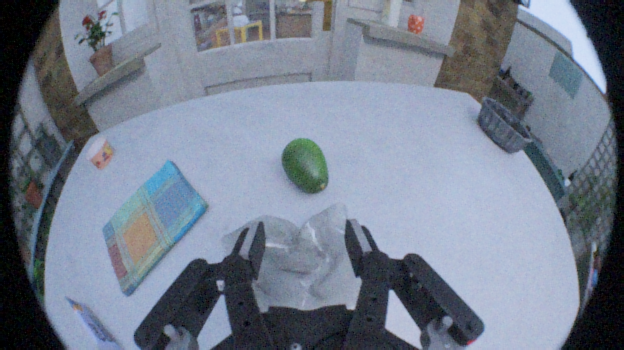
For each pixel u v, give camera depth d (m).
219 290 0.074
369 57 0.726
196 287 0.062
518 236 0.229
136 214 0.228
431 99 0.573
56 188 0.310
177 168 0.307
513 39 1.131
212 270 0.077
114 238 0.188
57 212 0.159
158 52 0.544
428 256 0.231
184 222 0.231
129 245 0.192
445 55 0.734
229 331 0.158
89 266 0.138
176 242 0.218
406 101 0.532
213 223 0.254
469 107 0.597
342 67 0.904
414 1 0.653
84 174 0.274
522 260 0.190
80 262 0.130
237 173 0.318
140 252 0.189
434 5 0.638
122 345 0.077
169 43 0.574
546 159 0.929
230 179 0.308
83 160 0.308
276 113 0.440
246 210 0.273
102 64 0.343
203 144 0.363
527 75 1.160
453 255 0.228
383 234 0.257
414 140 0.404
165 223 0.229
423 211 0.282
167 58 0.626
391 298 0.195
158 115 0.446
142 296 0.154
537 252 0.188
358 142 0.384
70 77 0.235
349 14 0.697
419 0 0.629
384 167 0.343
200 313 0.062
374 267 0.077
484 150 0.411
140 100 0.573
